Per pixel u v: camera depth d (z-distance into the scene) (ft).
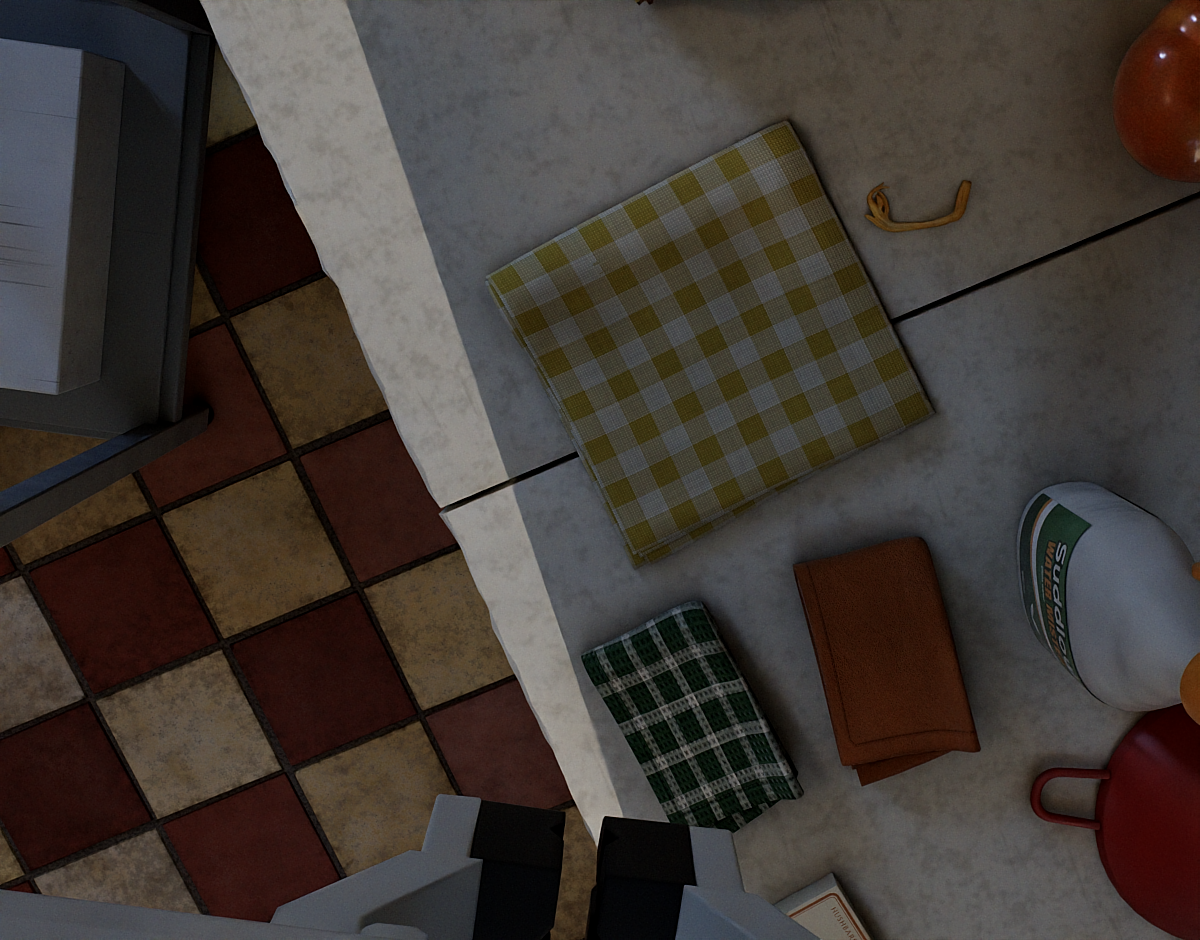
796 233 1.967
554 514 2.072
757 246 1.979
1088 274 2.008
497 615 2.102
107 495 4.656
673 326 2.004
